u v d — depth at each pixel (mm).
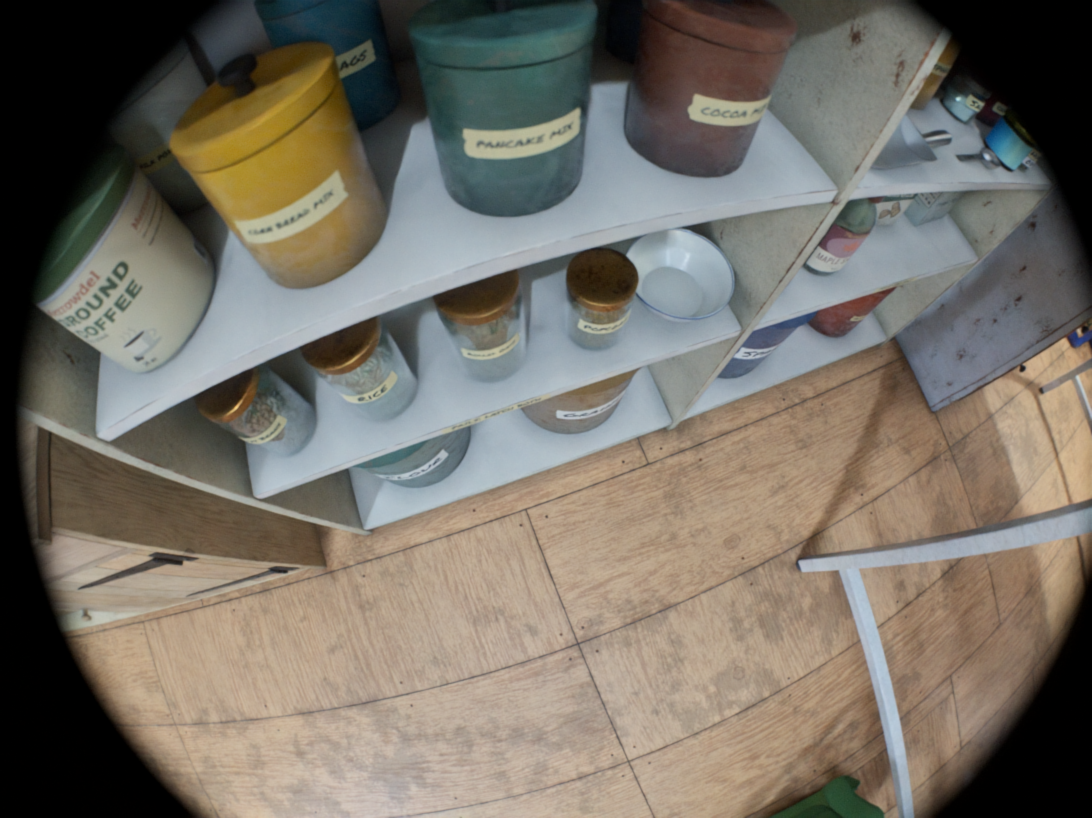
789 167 373
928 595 1000
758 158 373
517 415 1067
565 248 342
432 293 334
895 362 1216
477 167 287
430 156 359
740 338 676
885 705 724
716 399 1092
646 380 1101
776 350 1139
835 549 1045
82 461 345
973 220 726
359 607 976
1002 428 1165
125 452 314
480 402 609
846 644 967
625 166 359
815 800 793
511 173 291
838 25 255
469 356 540
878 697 748
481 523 1050
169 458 389
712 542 1049
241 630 931
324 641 944
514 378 620
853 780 766
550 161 292
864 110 290
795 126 382
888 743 708
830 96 317
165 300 257
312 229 263
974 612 975
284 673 907
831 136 344
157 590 662
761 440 1128
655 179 355
